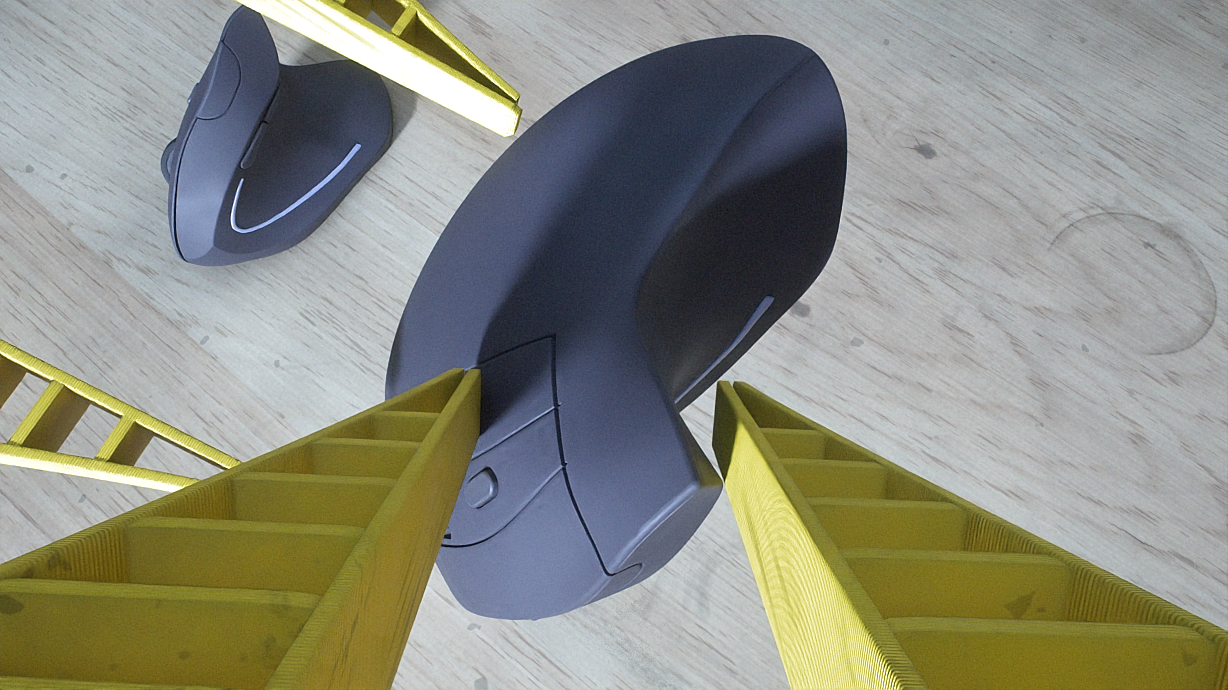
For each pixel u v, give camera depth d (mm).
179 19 428
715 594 309
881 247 368
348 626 61
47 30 427
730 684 297
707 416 338
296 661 52
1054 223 372
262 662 60
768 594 90
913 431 334
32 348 354
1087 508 321
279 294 363
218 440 336
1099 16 422
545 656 301
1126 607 68
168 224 378
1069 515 320
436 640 304
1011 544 79
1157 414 336
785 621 83
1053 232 371
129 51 420
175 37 423
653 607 308
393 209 380
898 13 424
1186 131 392
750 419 112
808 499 85
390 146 394
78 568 67
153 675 60
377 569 69
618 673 299
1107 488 324
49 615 59
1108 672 61
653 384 115
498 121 176
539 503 123
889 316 355
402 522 78
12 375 145
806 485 96
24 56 420
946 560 72
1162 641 61
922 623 61
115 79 413
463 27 423
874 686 58
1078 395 339
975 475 326
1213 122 394
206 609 59
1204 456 328
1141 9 424
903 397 340
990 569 72
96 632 60
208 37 423
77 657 60
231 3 432
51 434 141
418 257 369
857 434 334
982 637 61
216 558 71
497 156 391
